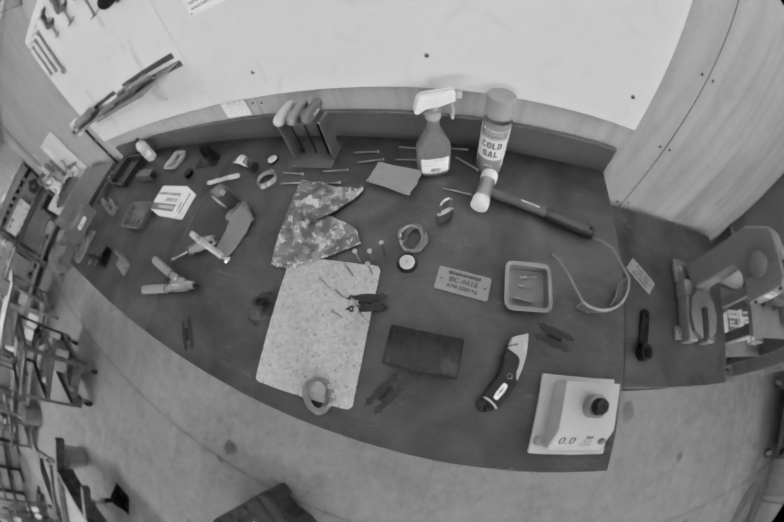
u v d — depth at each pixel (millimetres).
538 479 941
